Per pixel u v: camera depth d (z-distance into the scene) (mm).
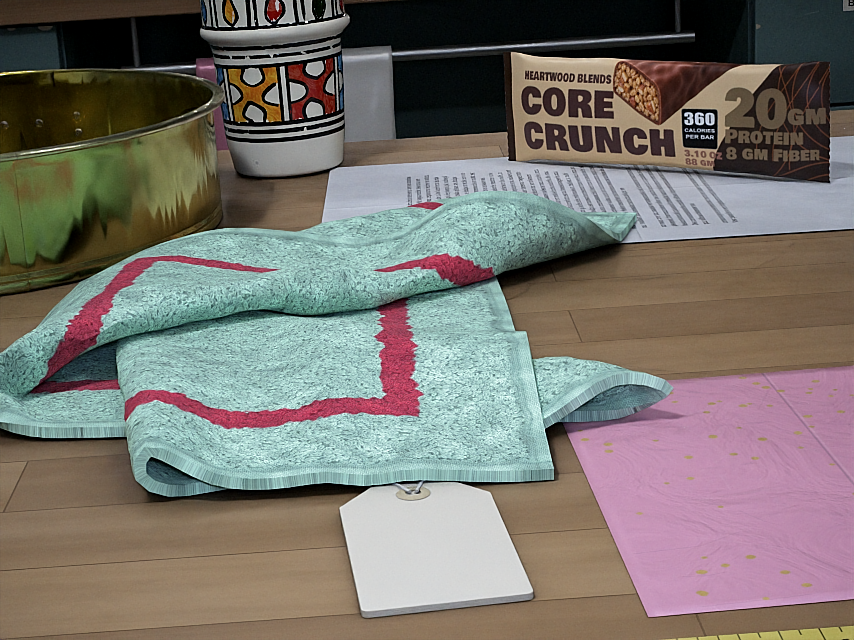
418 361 608
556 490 534
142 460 536
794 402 596
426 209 818
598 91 949
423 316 704
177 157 839
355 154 1050
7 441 604
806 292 720
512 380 588
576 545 495
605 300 726
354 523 514
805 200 869
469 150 1041
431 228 751
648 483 535
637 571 476
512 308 723
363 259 754
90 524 530
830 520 501
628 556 486
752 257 777
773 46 2214
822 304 703
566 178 949
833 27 2211
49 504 547
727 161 920
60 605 477
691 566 477
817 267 755
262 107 979
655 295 729
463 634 447
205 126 871
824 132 896
